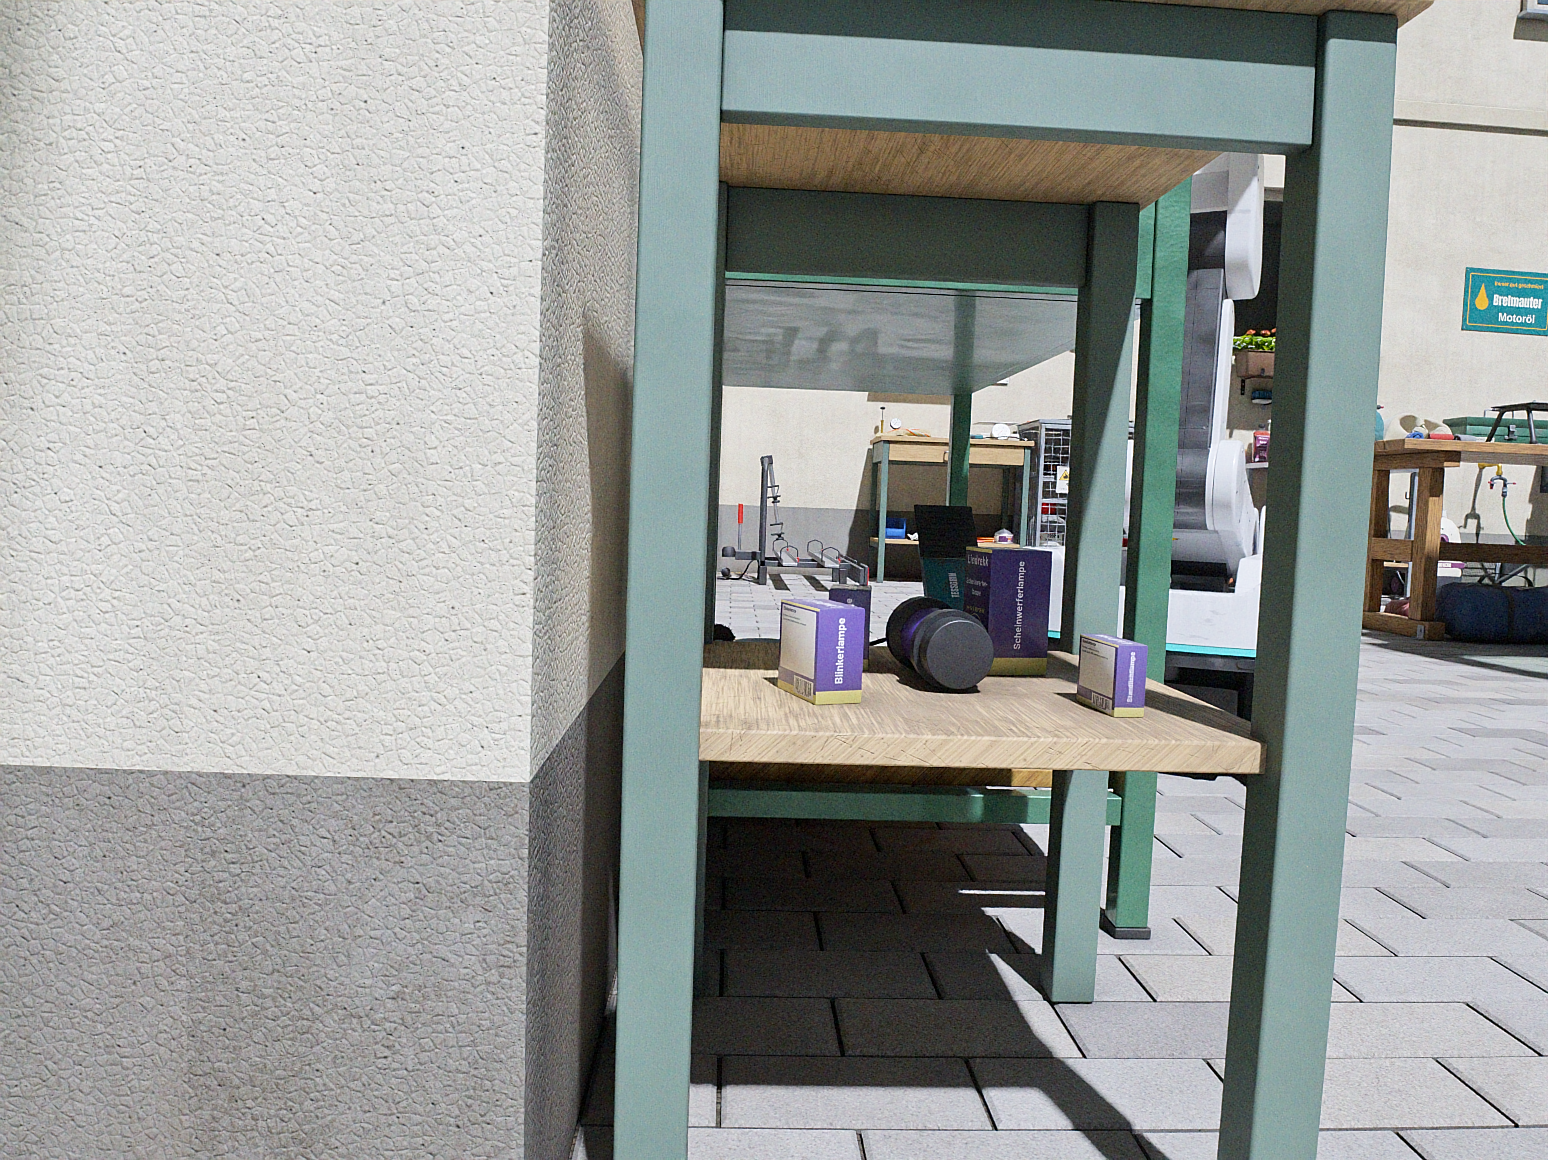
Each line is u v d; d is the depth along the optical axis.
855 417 6.486
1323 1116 0.765
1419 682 2.939
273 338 0.494
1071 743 0.573
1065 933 0.931
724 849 1.326
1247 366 6.341
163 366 0.493
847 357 1.542
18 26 0.480
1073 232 0.905
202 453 0.497
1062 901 0.928
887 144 0.775
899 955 1.027
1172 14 0.540
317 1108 0.519
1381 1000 0.962
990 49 0.538
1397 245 6.545
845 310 1.169
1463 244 6.560
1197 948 1.064
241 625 0.503
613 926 0.945
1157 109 0.543
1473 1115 0.768
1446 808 1.624
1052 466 6.278
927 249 0.901
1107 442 0.903
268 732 0.506
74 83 0.483
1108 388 0.900
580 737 0.690
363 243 0.493
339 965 0.515
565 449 0.589
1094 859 0.927
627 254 0.872
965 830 1.439
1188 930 1.117
